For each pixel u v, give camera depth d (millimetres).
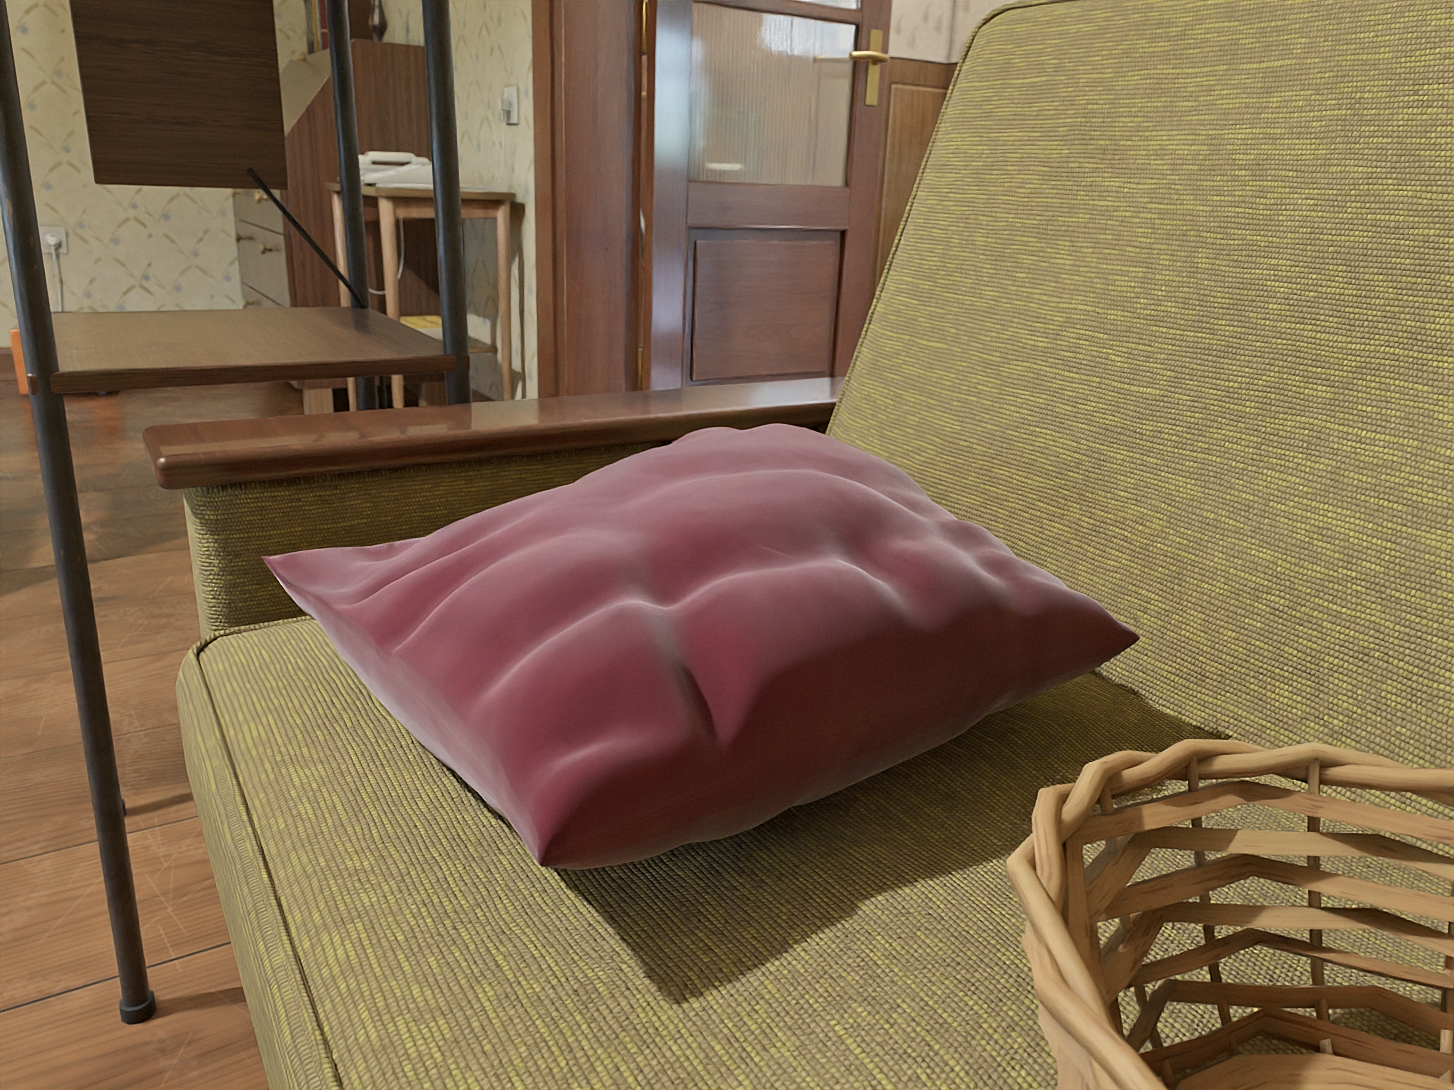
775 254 2785
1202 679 595
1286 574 573
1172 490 636
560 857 358
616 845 377
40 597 1843
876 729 458
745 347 2816
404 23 3274
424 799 494
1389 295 557
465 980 385
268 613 769
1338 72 598
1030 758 541
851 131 2810
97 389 802
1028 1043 357
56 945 1039
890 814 491
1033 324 733
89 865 1158
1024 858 299
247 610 762
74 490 816
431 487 808
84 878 1137
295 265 3000
